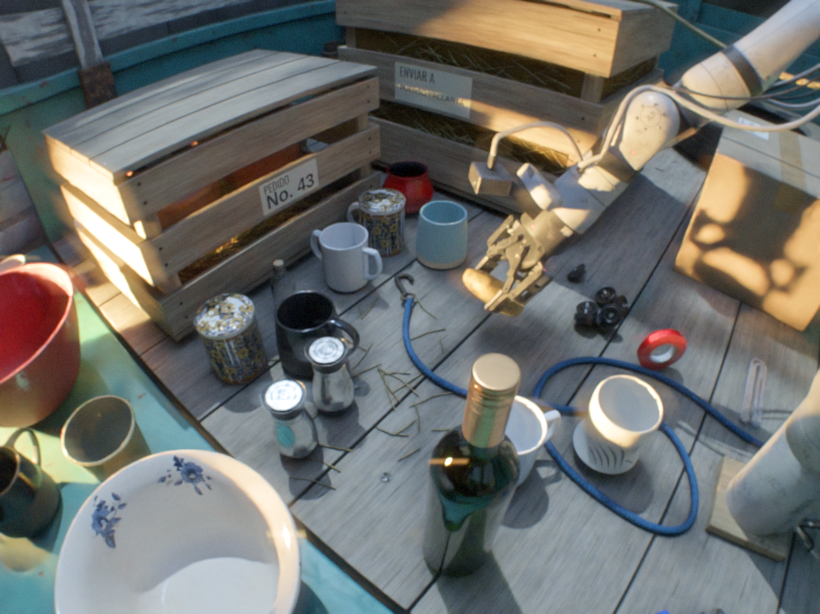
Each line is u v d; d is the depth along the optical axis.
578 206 0.580
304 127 0.725
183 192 0.601
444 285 0.841
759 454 0.476
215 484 0.445
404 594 0.472
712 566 0.476
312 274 0.857
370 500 0.553
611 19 0.635
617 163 0.539
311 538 0.554
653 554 0.495
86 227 0.738
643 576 0.477
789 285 0.744
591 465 0.560
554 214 0.595
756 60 0.430
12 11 0.766
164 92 0.736
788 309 0.768
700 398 0.650
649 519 0.528
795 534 0.494
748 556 0.479
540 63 0.761
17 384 0.493
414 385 0.682
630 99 0.507
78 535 0.371
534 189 0.570
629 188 1.140
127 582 0.410
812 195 0.638
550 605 0.459
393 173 1.004
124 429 0.538
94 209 0.659
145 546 0.445
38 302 0.671
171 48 0.949
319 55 1.317
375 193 0.859
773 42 0.414
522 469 0.523
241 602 0.444
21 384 0.498
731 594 0.448
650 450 0.600
